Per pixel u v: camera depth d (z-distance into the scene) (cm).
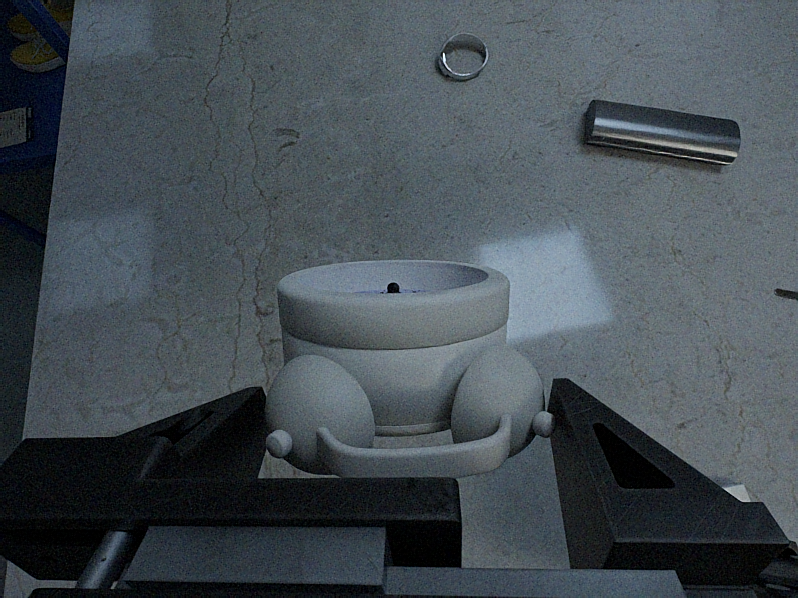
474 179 49.0
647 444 9.9
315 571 6.2
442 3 58.3
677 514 8.5
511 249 46.0
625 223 46.9
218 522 6.8
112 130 52.1
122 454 7.9
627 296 44.1
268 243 46.8
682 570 8.8
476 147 50.4
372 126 51.7
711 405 40.4
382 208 48.0
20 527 7.3
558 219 47.1
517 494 38.2
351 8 58.2
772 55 54.3
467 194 48.4
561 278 44.9
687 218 46.9
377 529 6.6
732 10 57.0
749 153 49.6
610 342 42.6
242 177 49.6
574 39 55.7
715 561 8.5
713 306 43.6
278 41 56.5
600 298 44.1
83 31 57.6
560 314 43.6
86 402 41.4
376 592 6.2
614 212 47.3
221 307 44.4
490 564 36.4
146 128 52.1
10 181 151.3
